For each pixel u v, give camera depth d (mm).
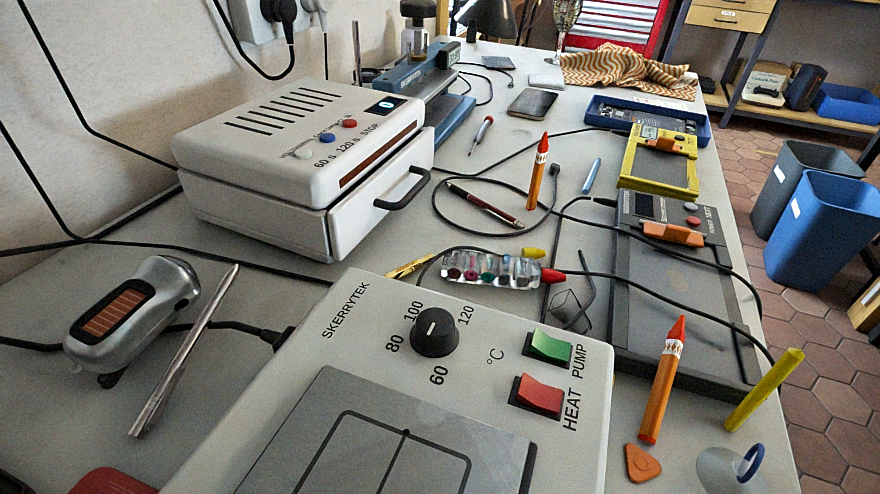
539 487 207
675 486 278
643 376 334
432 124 648
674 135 658
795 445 1221
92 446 280
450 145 651
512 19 1243
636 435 305
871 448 1221
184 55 516
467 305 298
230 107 602
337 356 260
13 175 388
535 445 219
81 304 375
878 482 1145
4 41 357
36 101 389
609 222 511
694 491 276
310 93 510
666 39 3291
